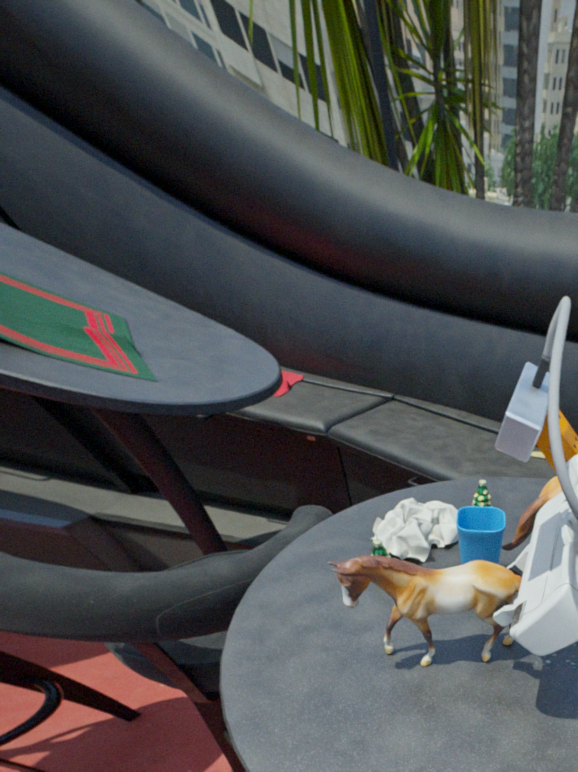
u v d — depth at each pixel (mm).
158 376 1065
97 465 1981
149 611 647
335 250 1713
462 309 1620
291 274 1821
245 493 1936
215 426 1745
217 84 1705
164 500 2069
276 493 1892
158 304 1384
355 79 2248
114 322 1206
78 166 1892
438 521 702
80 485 2065
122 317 1244
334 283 1783
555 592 317
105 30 1739
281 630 523
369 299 1752
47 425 1907
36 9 1765
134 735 1484
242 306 1904
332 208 1659
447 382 1721
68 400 941
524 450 279
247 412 1627
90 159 1883
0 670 1270
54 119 1902
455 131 2320
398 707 449
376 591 585
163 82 1729
